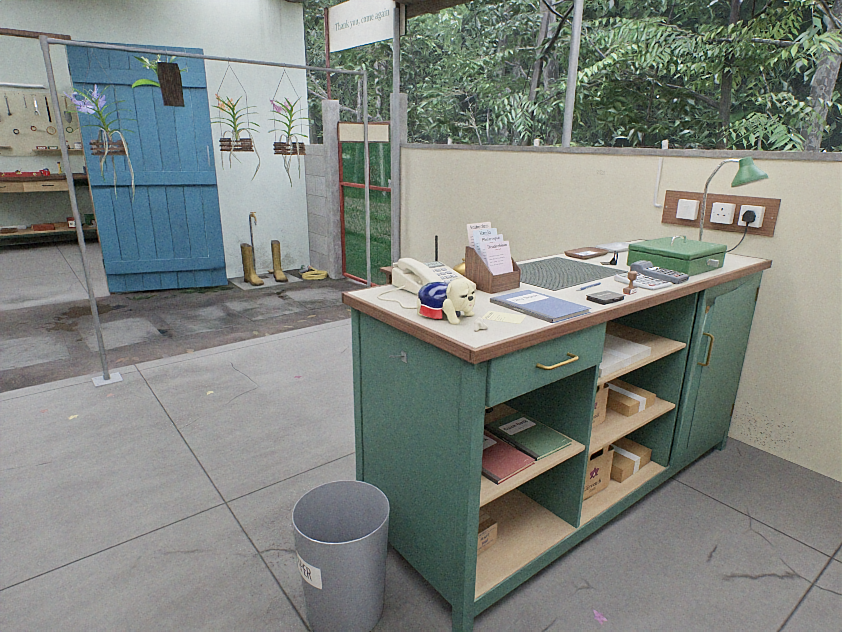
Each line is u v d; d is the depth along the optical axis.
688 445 2.159
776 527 1.969
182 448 2.411
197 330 3.885
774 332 2.340
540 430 1.742
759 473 2.293
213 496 2.091
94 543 1.840
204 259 4.840
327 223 5.284
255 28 4.925
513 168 3.340
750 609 1.618
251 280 5.116
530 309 1.453
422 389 1.429
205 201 4.718
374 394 1.641
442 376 1.347
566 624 1.558
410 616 1.576
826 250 2.137
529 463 1.564
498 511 1.856
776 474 2.288
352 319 1.654
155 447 2.415
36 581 1.679
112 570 1.727
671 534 1.925
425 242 4.180
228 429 2.574
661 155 2.591
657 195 2.643
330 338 3.776
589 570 1.757
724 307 2.035
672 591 1.679
